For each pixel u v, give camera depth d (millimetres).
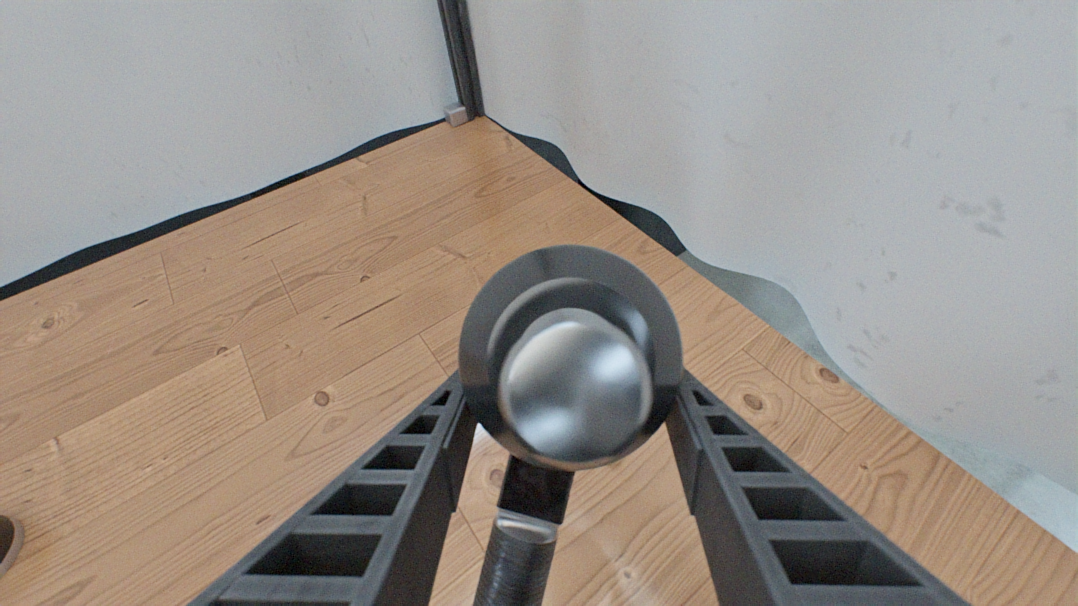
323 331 327
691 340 305
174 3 332
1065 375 197
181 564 235
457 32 434
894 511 233
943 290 213
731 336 305
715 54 267
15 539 243
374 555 67
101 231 400
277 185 1276
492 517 242
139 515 252
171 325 339
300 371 307
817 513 77
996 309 197
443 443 94
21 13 301
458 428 102
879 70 212
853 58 215
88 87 340
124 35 328
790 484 79
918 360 238
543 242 373
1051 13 153
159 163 392
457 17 430
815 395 275
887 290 239
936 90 196
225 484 261
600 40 315
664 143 339
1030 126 166
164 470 268
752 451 90
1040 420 220
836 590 60
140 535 246
